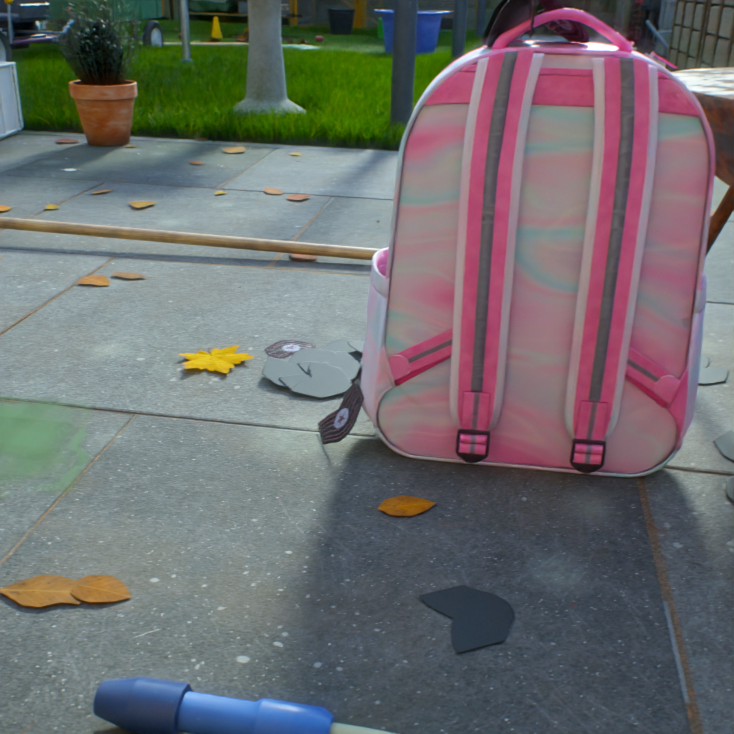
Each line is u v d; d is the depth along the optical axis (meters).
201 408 1.085
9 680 0.662
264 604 0.749
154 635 0.711
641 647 0.712
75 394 1.112
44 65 4.308
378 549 0.825
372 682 0.669
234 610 0.741
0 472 0.937
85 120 2.648
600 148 0.801
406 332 0.919
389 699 0.654
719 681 0.681
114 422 1.047
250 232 1.832
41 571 0.783
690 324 0.877
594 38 8.621
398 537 0.844
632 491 0.931
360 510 0.885
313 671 0.678
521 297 0.887
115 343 1.268
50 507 0.882
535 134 0.820
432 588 0.774
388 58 5.282
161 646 0.699
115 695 0.607
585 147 0.819
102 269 1.579
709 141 0.802
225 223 1.892
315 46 6.547
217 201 2.073
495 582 0.784
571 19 0.789
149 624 0.723
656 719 0.643
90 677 0.667
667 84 0.786
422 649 0.704
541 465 0.972
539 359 0.911
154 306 1.411
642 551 0.833
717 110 0.996
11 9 4.624
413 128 0.835
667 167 0.816
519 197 0.846
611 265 0.836
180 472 0.943
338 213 1.995
